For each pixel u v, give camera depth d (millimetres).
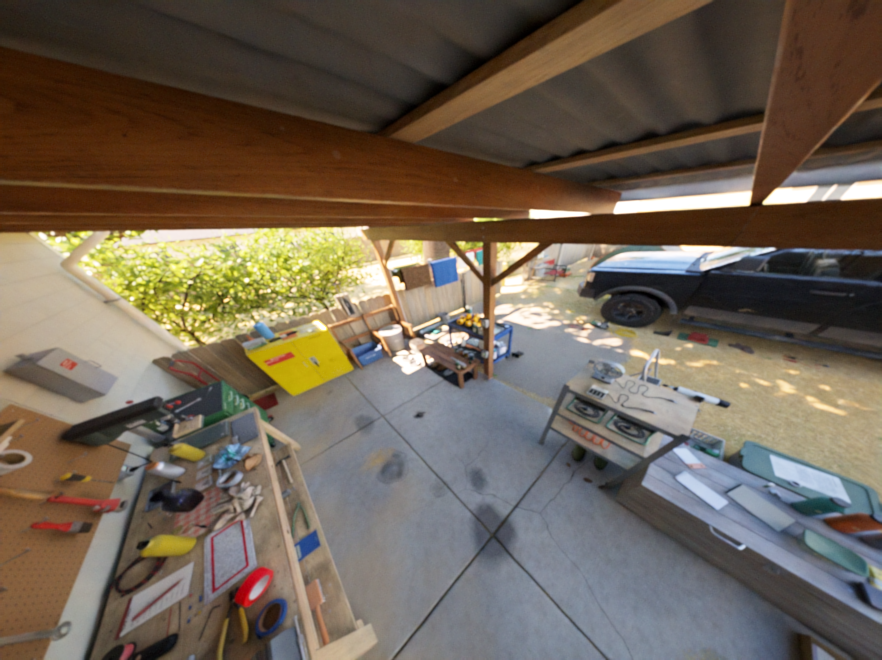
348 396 3037
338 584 1328
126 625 890
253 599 904
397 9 223
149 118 281
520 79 288
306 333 2824
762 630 1171
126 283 3255
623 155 613
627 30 220
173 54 255
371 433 2474
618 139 550
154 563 1059
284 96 352
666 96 385
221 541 1109
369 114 420
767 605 1239
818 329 2544
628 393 1405
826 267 2488
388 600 1378
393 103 382
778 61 97
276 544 1082
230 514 1197
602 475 1894
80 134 259
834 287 2317
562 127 481
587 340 3739
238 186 355
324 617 1220
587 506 1712
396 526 1706
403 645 1239
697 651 1135
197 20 216
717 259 3433
